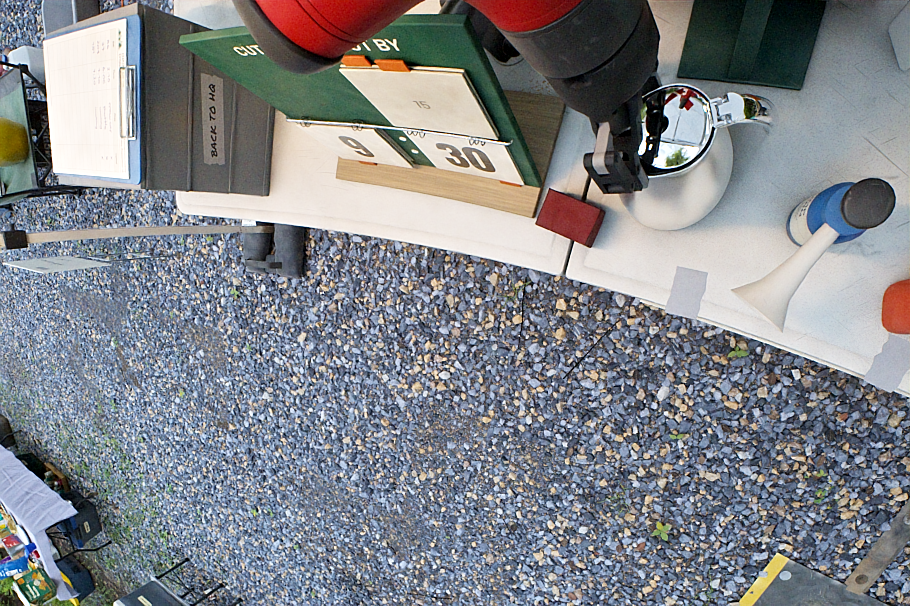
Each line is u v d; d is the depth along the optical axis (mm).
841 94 342
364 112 488
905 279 380
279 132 732
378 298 1576
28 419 4381
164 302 2265
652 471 1319
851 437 958
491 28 430
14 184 1880
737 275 482
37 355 3555
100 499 3971
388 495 1966
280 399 2081
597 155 285
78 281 2679
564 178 543
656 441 1268
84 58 539
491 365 1474
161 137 585
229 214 878
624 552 1474
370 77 380
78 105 589
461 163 554
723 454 1172
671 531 1354
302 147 724
